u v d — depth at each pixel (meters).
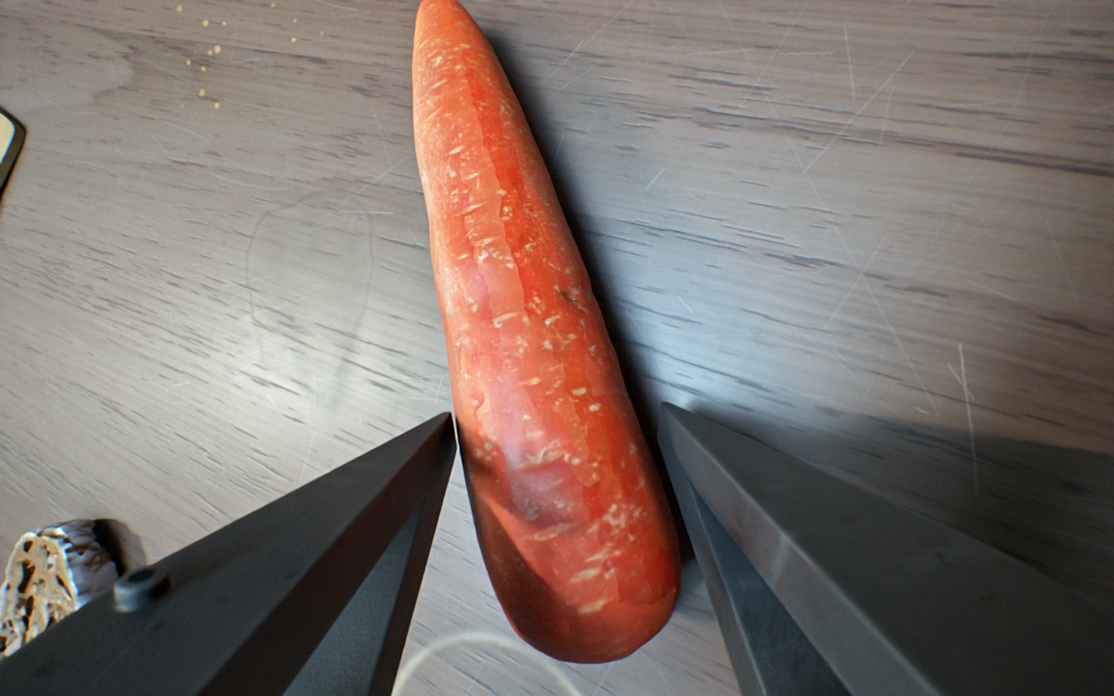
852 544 0.056
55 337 0.214
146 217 0.198
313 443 0.162
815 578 0.053
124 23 0.211
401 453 0.086
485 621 0.138
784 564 0.060
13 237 0.229
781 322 0.117
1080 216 0.100
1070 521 0.097
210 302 0.183
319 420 0.162
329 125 0.169
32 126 0.230
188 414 0.183
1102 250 0.098
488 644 0.137
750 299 0.120
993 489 0.102
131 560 0.188
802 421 0.114
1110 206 0.098
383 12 0.164
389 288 0.156
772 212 0.119
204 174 0.188
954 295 0.106
